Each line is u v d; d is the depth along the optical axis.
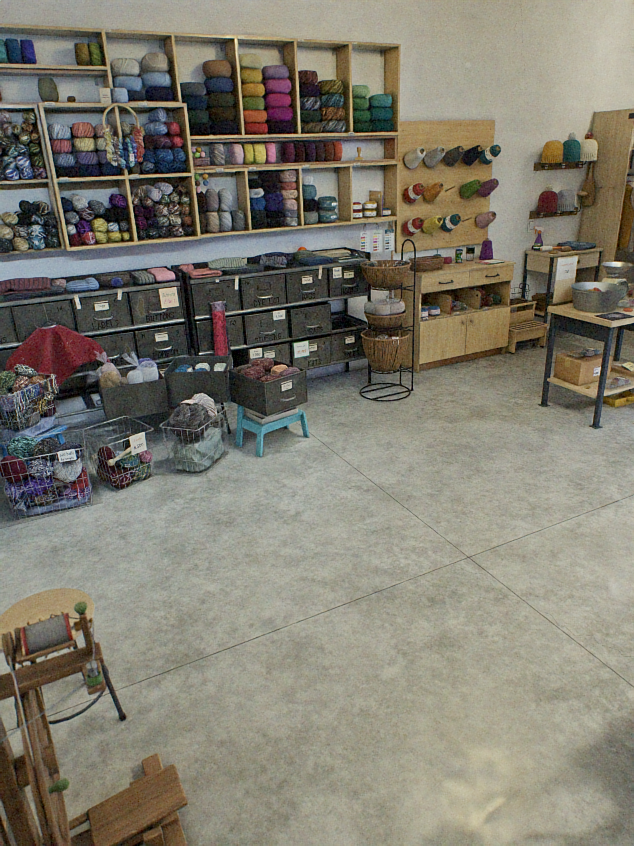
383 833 1.753
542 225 6.014
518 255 6.000
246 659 2.382
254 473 3.791
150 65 3.876
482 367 5.502
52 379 3.731
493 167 5.525
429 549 3.002
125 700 2.219
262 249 4.789
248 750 2.014
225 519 3.316
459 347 5.521
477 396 4.855
